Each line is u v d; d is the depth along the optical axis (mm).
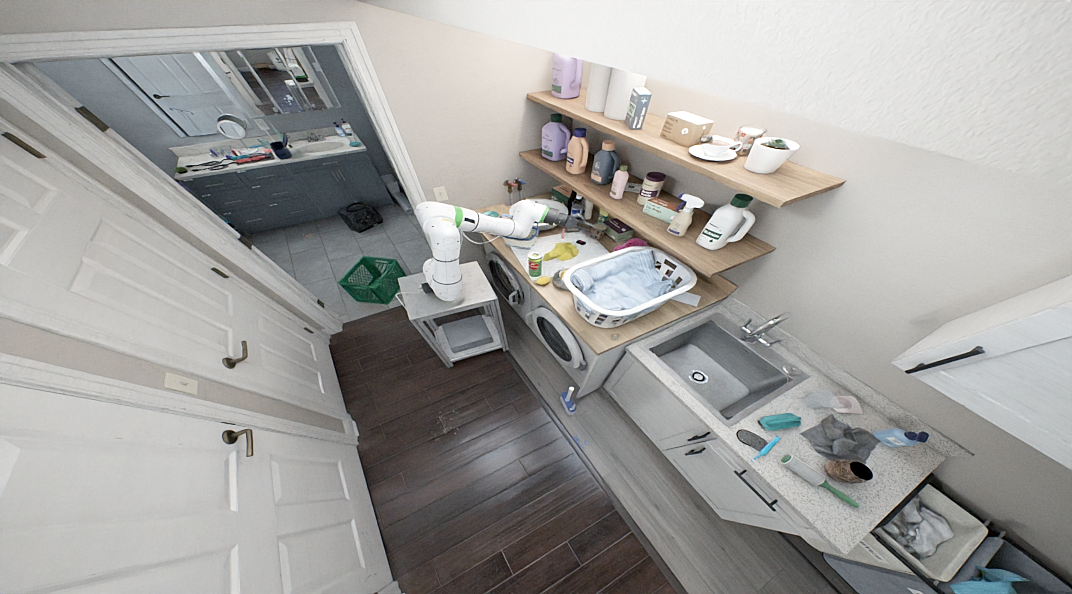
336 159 3127
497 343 2276
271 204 3188
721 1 234
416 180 1750
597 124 1333
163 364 996
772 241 1269
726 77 256
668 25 273
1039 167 161
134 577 667
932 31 166
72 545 605
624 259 1458
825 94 213
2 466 583
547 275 1663
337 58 2897
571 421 2024
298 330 2064
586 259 1758
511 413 2057
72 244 951
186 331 1176
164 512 785
